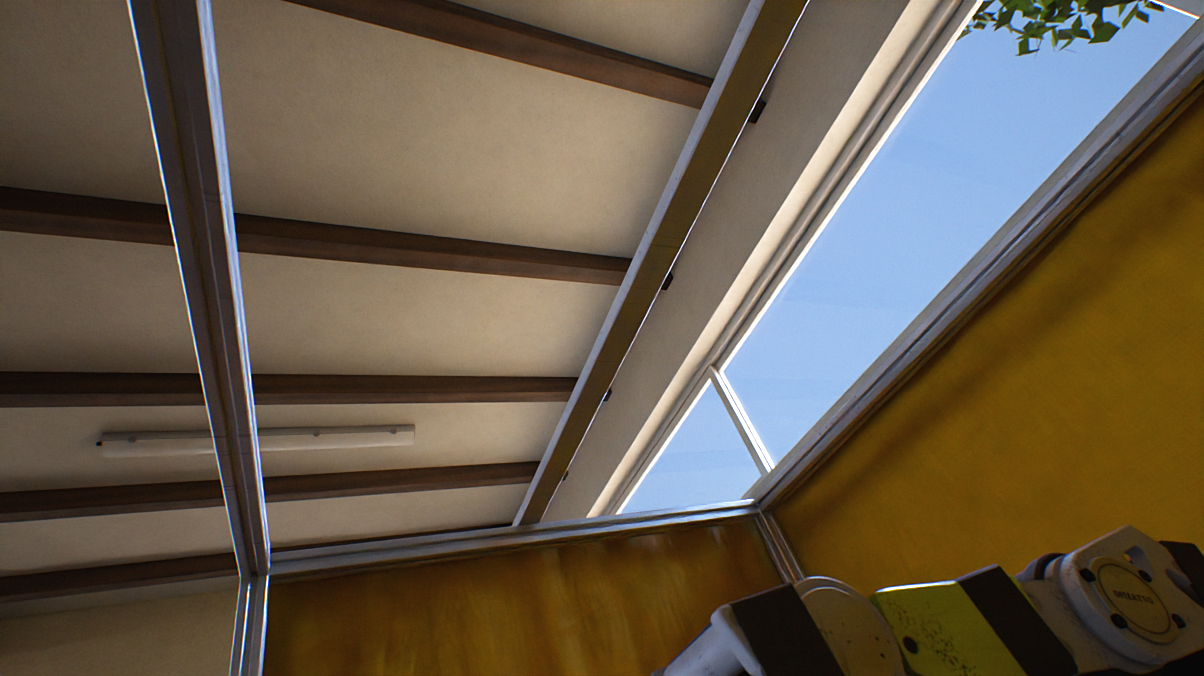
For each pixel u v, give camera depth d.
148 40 0.288
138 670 3.237
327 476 3.054
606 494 3.204
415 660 0.734
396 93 1.771
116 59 1.510
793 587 0.207
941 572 0.780
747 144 2.140
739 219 2.170
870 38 1.662
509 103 1.894
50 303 1.945
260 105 1.687
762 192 2.059
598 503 3.258
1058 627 0.238
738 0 1.862
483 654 0.759
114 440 2.414
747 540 1.040
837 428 0.891
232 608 3.596
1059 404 0.656
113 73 1.531
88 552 2.981
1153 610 0.242
